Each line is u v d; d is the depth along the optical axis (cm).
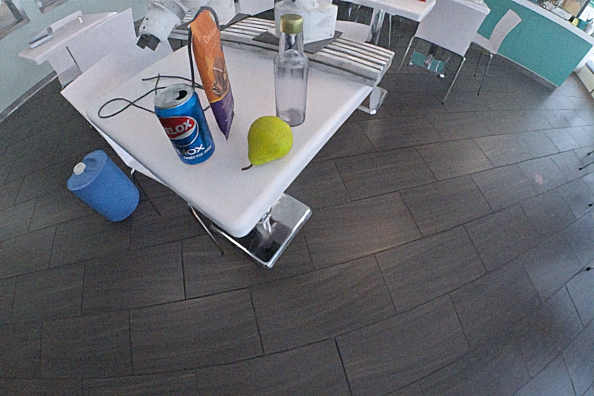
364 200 122.1
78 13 118.2
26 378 71.4
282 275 103.2
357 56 47.8
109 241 110.3
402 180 128.7
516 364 76.9
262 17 264.7
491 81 200.8
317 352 87.1
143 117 43.2
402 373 81.2
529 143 151.7
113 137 41.7
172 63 54.8
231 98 36.8
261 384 80.8
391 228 114.0
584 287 90.7
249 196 33.3
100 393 74.0
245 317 94.2
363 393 78.2
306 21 44.7
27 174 136.9
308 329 91.7
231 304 96.8
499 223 114.4
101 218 117.1
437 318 91.5
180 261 105.9
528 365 75.7
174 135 29.4
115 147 71.5
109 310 92.8
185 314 94.0
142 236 112.0
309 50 46.9
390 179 129.0
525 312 88.6
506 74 216.6
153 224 115.4
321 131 40.1
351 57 46.7
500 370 76.8
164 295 97.8
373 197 123.0
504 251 105.8
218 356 85.9
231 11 58.9
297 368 84.0
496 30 149.8
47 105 186.8
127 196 110.7
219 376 81.9
